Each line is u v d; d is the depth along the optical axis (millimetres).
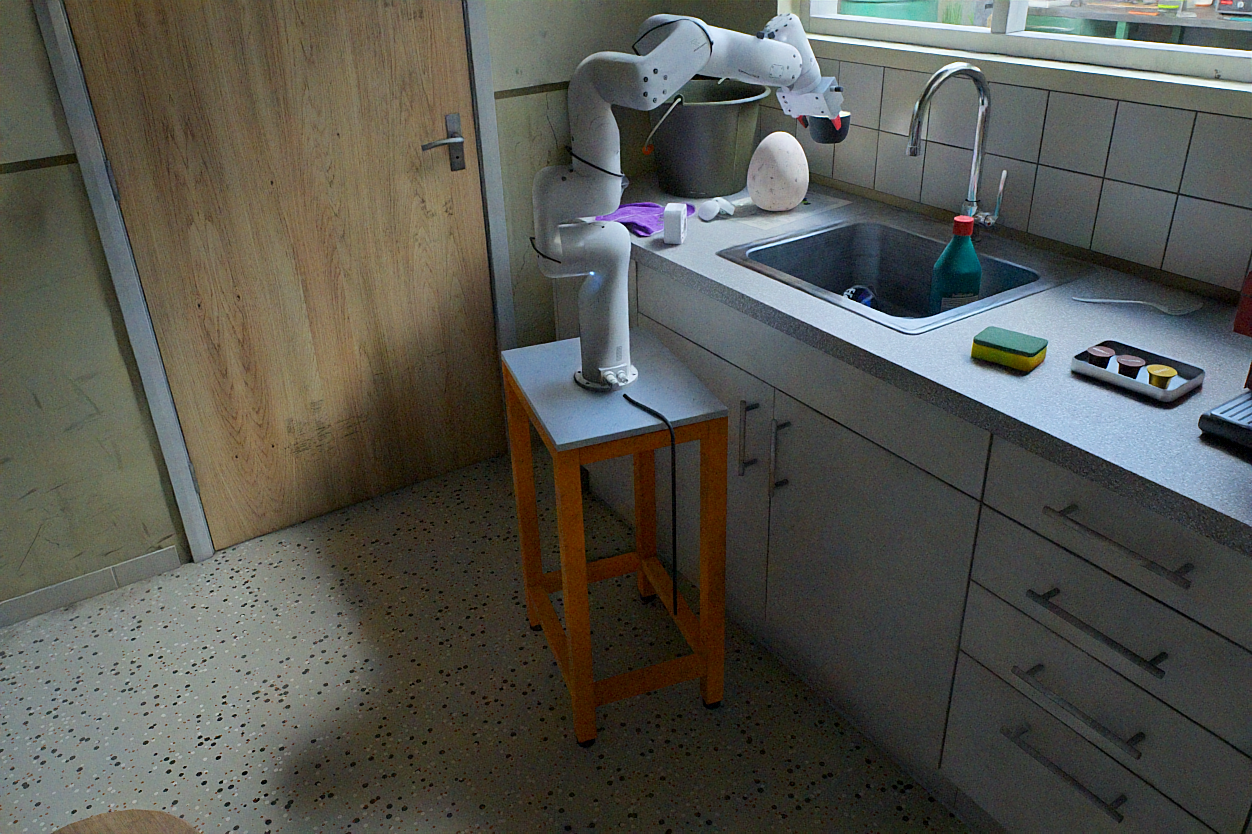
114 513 2481
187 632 2381
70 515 2425
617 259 1730
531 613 2292
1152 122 1665
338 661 2263
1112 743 1370
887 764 1923
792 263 2055
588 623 1854
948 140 2043
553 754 1985
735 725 2032
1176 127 1633
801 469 1830
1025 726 1496
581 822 1835
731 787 1891
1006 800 1589
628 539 2642
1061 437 1263
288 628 2376
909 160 2149
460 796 1902
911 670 1709
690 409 1753
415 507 2833
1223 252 1621
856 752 1953
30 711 2164
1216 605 1178
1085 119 1769
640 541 2317
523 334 2939
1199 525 1126
